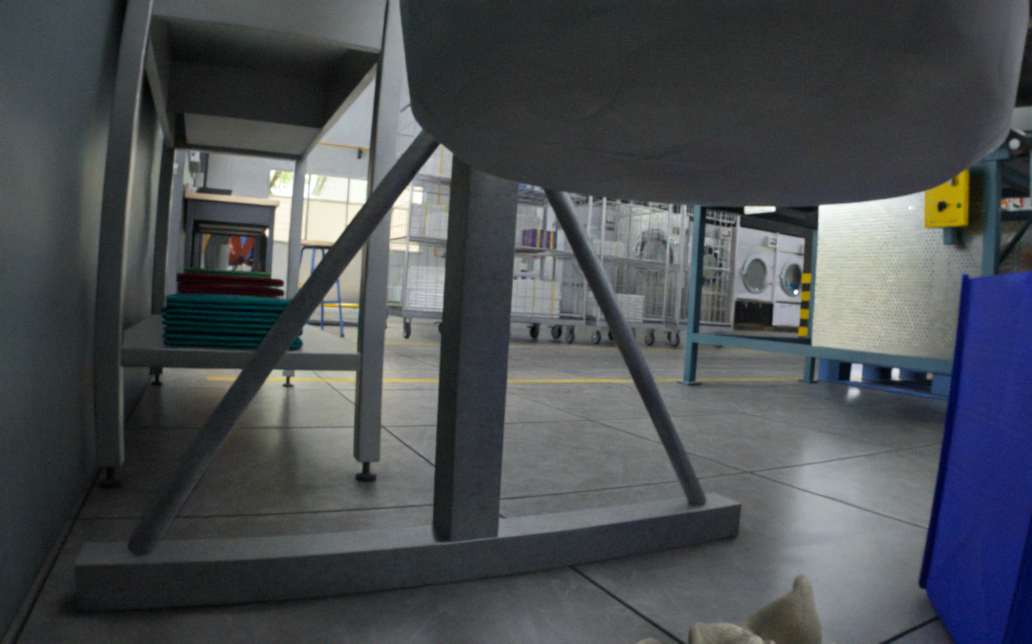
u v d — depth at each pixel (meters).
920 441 1.701
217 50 1.372
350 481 1.083
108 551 0.573
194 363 0.947
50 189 0.638
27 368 0.583
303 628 0.577
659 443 1.572
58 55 0.599
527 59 0.282
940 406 2.492
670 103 0.290
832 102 0.261
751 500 1.102
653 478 1.232
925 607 0.661
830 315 2.223
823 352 2.226
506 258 0.718
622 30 0.251
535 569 0.763
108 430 0.890
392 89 1.057
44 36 0.538
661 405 0.854
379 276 1.072
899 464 1.406
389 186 0.671
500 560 0.740
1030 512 0.450
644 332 9.101
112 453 0.894
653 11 0.242
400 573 0.685
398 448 1.351
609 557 0.812
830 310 2.223
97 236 0.966
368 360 1.073
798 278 15.211
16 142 0.499
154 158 1.811
